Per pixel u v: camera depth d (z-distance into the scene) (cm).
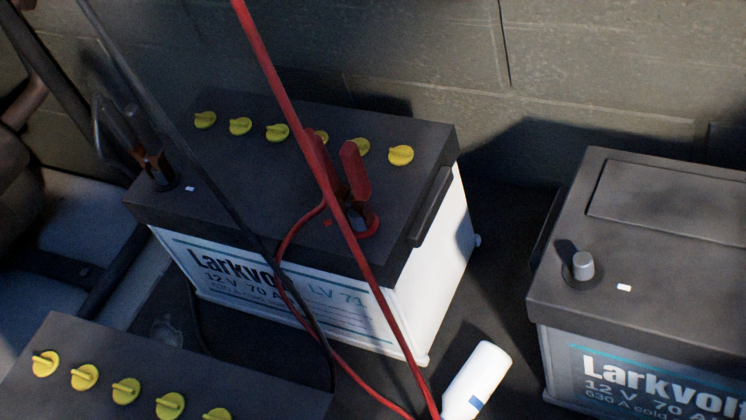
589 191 68.8
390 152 76.6
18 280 139.0
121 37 111.0
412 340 81.3
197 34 102.7
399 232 71.3
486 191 97.1
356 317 82.2
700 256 62.4
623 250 64.5
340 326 86.2
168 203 81.0
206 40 103.6
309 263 75.7
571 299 63.0
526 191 95.6
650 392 68.1
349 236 50.9
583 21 74.7
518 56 81.9
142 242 132.9
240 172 81.1
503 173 98.9
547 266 65.3
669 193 66.2
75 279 131.6
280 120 84.4
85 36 115.6
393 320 56.7
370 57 92.0
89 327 73.6
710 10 68.0
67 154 152.5
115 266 129.5
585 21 74.6
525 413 79.0
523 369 81.8
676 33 71.4
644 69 76.3
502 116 90.4
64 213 146.6
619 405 72.8
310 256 74.3
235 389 65.7
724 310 59.3
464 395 77.6
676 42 72.2
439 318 86.3
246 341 92.5
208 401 65.6
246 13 39.0
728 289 60.2
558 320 64.5
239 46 101.1
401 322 78.4
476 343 85.0
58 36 118.3
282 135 82.2
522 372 81.7
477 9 79.2
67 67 124.8
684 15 69.5
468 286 89.5
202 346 92.6
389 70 92.4
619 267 63.6
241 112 86.7
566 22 75.7
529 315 66.0
